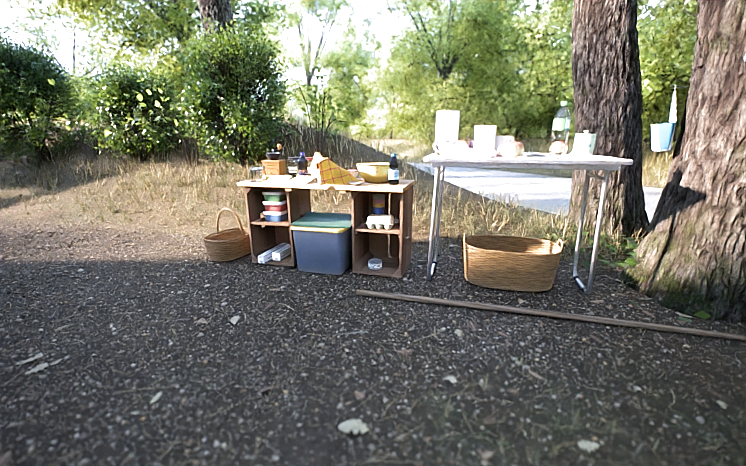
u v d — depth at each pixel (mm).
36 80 3785
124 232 2993
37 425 997
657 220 1803
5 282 1987
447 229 2573
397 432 964
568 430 974
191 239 2814
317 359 1290
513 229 2691
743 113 1425
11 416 1030
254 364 1262
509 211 2993
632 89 2472
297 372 1212
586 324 1513
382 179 1996
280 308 1675
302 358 1288
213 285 1938
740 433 962
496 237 2079
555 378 1186
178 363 1270
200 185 3491
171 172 3640
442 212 2876
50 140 4216
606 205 2572
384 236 2282
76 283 1959
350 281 1985
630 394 1110
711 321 1544
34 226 3233
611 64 2495
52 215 3530
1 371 1228
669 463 875
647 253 1816
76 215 3477
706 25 1545
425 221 2794
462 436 955
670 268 1702
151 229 3091
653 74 5528
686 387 1139
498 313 1625
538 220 2775
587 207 2642
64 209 3605
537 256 1744
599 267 2182
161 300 1760
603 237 2420
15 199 3896
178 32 6870
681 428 979
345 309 1668
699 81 1591
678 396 1100
